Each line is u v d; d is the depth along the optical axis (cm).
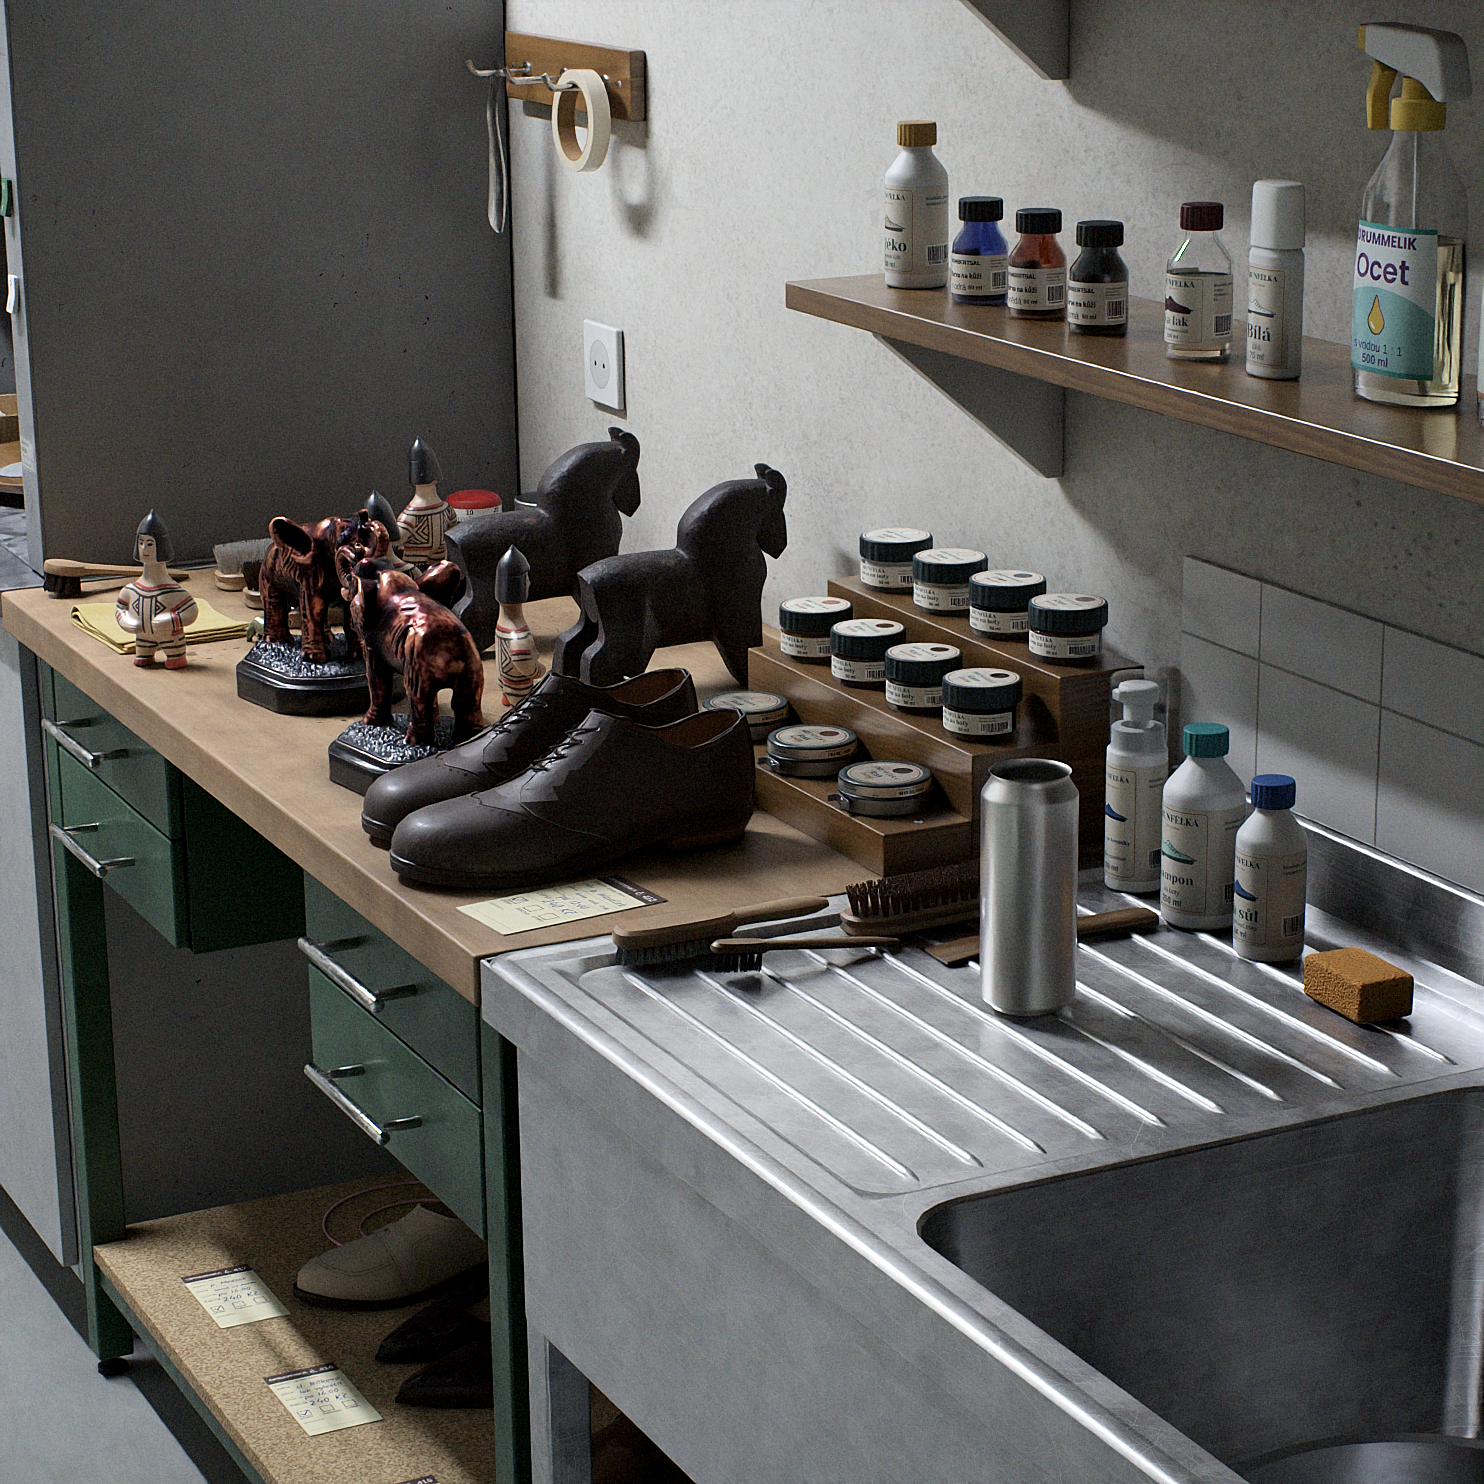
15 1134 395.2
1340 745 249.9
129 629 326.3
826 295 270.9
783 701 289.8
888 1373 197.0
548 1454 253.3
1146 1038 230.5
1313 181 245.0
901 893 250.3
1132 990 239.6
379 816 271.3
